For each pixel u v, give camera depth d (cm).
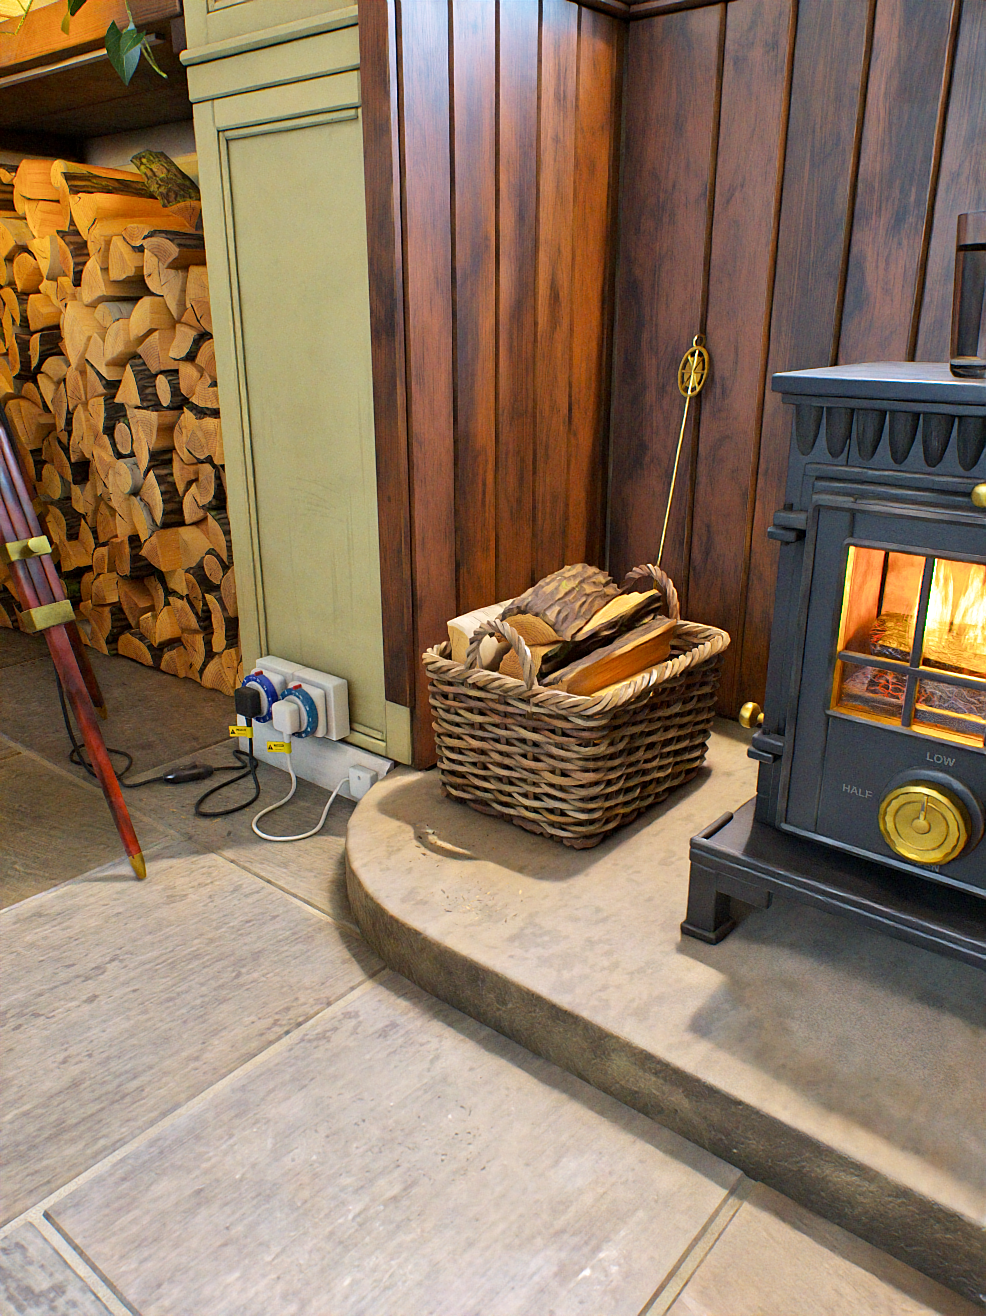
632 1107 88.1
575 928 101.7
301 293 127.4
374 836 119.4
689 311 140.3
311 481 135.5
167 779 147.4
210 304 137.7
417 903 106.0
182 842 132.2
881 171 120.0
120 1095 89.8
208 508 172.3
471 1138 85.1
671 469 148.6
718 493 144.7
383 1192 79.9
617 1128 86.1
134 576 187.4
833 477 86.9
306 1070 92.7
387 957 107.2
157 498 177.4
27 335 193.1
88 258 174.8
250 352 136.7
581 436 147.8
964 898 89.2
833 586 85.7
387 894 107.7
